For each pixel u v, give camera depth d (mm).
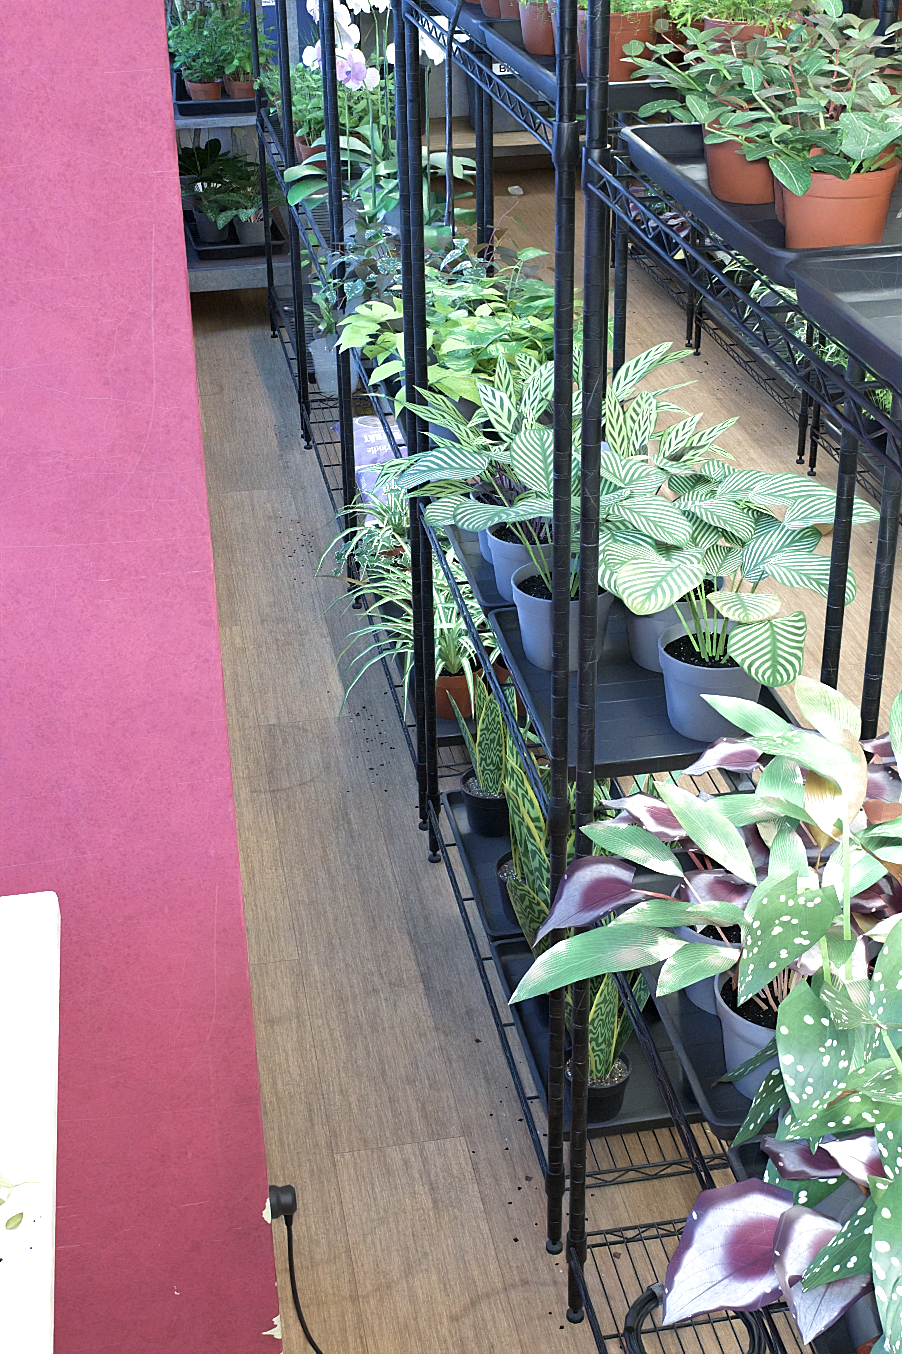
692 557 2089
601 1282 2130
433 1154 2508
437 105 7585
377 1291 2293
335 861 3149
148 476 1468
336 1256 2347
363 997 2816
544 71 1780
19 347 1402
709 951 1467
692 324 5573
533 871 2445
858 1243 1227
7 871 1615
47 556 1484
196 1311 1898
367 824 3251
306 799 3330
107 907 1650
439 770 3411
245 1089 1774
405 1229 2386
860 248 1191
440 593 3431
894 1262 1106
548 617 2258
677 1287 1285
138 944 1674
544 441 2314
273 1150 2522
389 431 3101
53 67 1313
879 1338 1214
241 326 5884
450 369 2932
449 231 3773
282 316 5394
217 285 5730
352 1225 2394
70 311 1396
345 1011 2787
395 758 3453
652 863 1579
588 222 1608
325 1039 2729
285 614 4010
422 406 2589
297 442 4946
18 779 1574
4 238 1362
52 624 1513
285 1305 2276
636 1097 2404
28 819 1594
